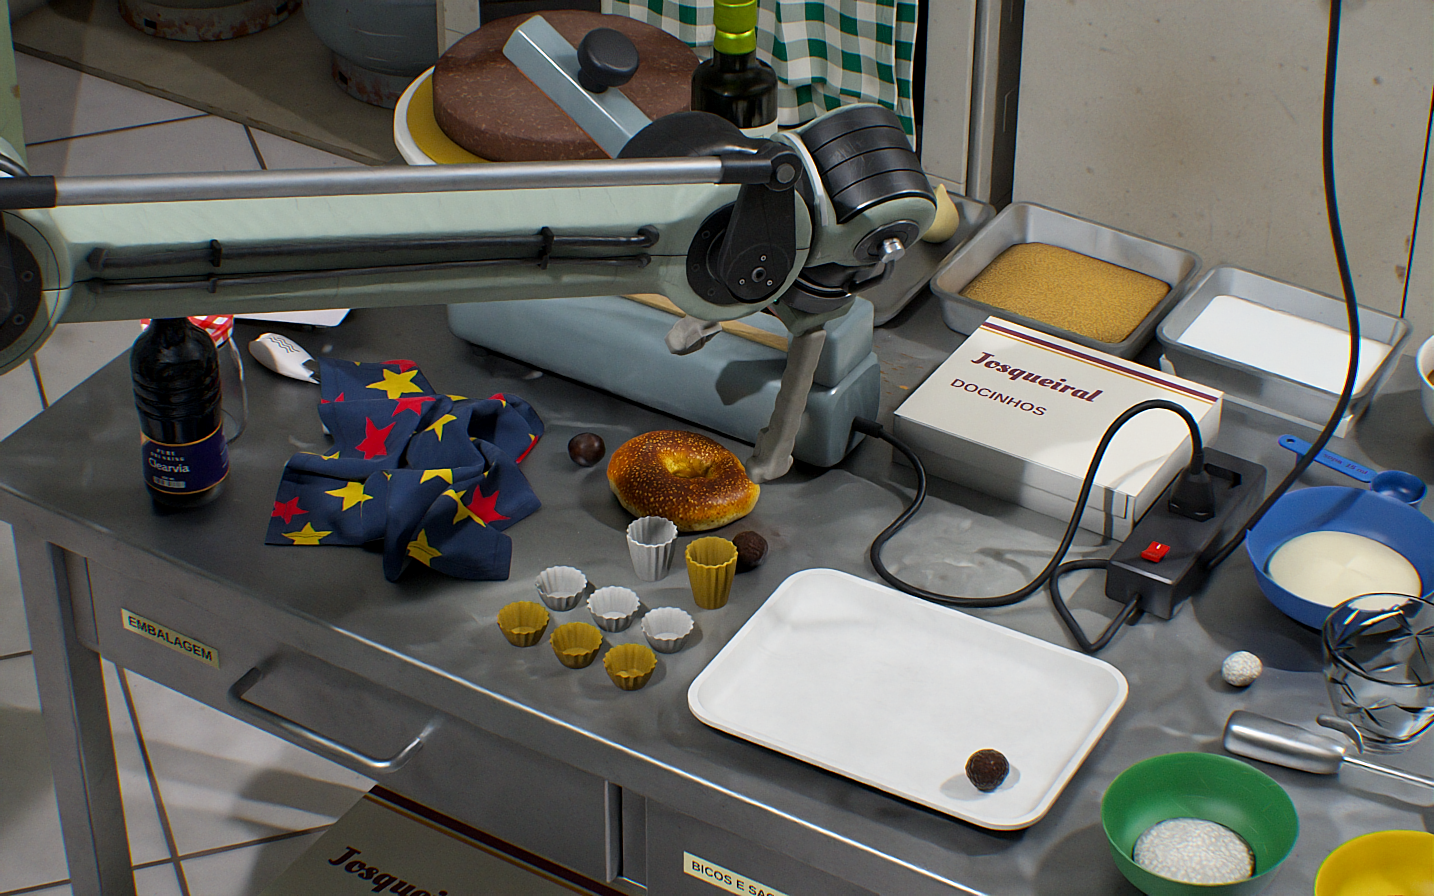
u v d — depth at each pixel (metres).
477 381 2.280
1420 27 3.307
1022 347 2.246
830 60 3.623
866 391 2.186
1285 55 3.418
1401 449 2.215
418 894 2.528
